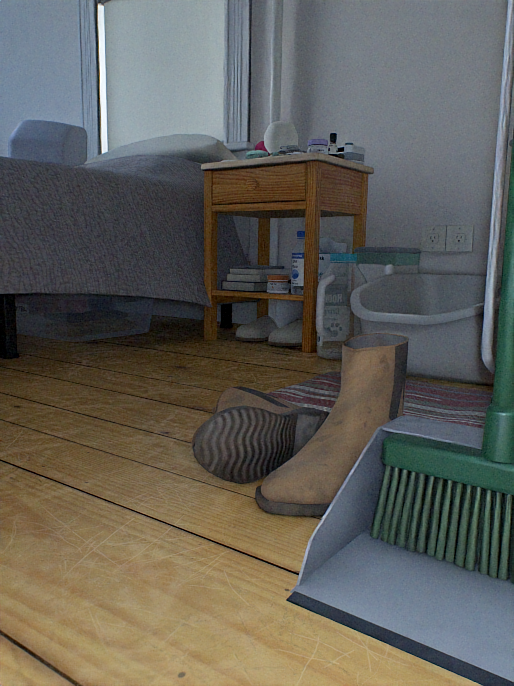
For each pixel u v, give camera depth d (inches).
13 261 56.02
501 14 69.38
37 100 121.73
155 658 16.47
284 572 20.96
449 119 73.95
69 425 38.24
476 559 21.48
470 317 50.99
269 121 89.44
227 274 75.79
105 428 37.69
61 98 117.24
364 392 28.20
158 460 32.02
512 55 28.79
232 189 71.97
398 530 23.23
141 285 67.69
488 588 19.94
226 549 22.51
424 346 53.81
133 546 22.65
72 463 31.40
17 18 122.62
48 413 41.00
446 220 75.41
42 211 58.88
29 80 122.55
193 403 44.30
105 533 23.66
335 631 17.76
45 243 58.88
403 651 16.94
